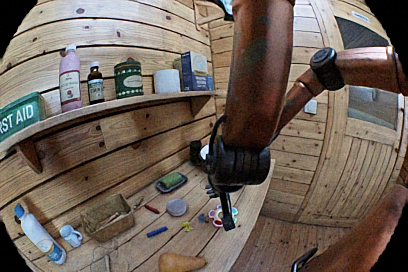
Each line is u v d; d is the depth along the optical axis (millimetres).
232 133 130
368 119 656
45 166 208
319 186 686
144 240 308
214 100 1000
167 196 518
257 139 132
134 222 375
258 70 91
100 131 387
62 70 170
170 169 712
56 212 218
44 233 105
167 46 556
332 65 159
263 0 57
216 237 323
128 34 376
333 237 509
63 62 164
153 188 571
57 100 231
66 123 274
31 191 140
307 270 61
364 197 388
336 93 474
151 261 240
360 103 822
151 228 358
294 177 803
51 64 171
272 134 126
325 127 584
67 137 282
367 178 379
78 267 128
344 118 479
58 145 254
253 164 142
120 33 346
